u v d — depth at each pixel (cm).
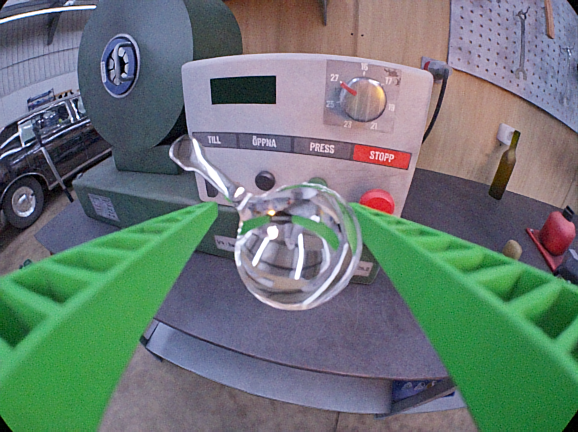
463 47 43.9
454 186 62.8
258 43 62.3
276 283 9.0
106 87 29.1
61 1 199.8
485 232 43.2
